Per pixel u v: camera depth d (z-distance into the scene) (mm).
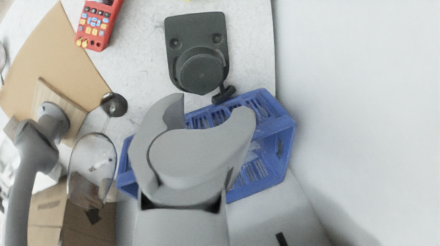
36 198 301
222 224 83
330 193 309
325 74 225
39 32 117
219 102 335
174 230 65
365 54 133
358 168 204
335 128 245
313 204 416
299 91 326
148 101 322
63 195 304
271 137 443
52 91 198
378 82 129
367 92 152
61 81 207
